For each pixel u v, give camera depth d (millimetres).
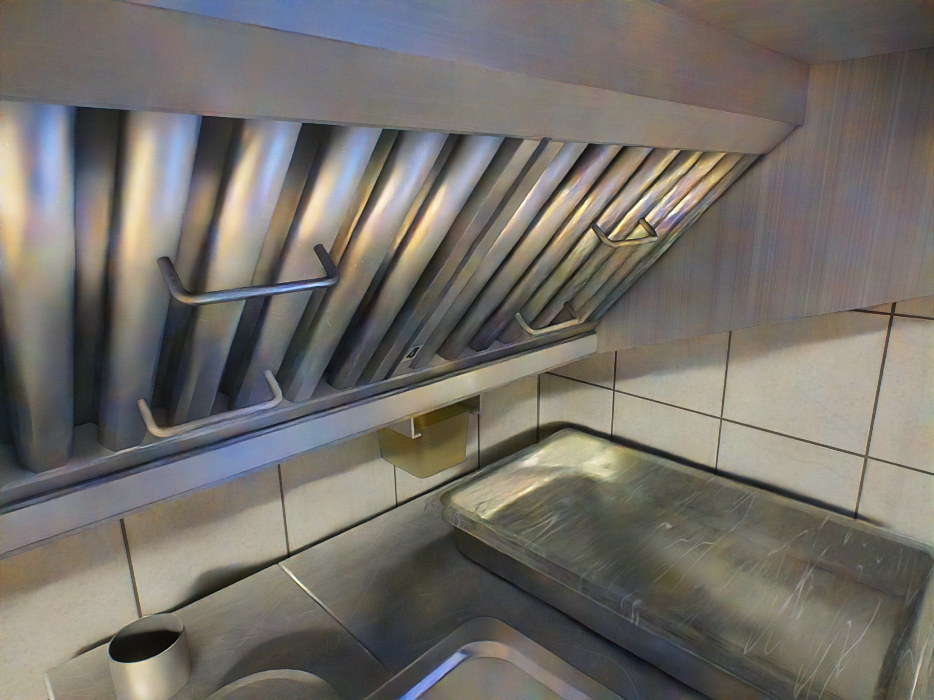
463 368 846
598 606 650
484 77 381
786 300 813
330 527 904
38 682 659
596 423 1119
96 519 532
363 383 712
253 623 698
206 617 709
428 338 720
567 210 623
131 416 499
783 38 605
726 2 483
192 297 357
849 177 732
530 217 591
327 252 457
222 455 605
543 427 1222
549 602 709
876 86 695
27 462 482
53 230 312
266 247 469
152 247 358
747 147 732
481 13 356
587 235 729
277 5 271
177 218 350
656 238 730
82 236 368
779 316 824
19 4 218
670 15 498
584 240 734
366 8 302
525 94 417
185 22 254
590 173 582
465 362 829
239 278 426
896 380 753
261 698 550
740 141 703
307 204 413
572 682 450
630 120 525
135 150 305
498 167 494
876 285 733
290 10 276
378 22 309
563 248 701
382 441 886
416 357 747
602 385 1092
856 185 728
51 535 510
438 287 601
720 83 582
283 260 454
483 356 850
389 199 448
